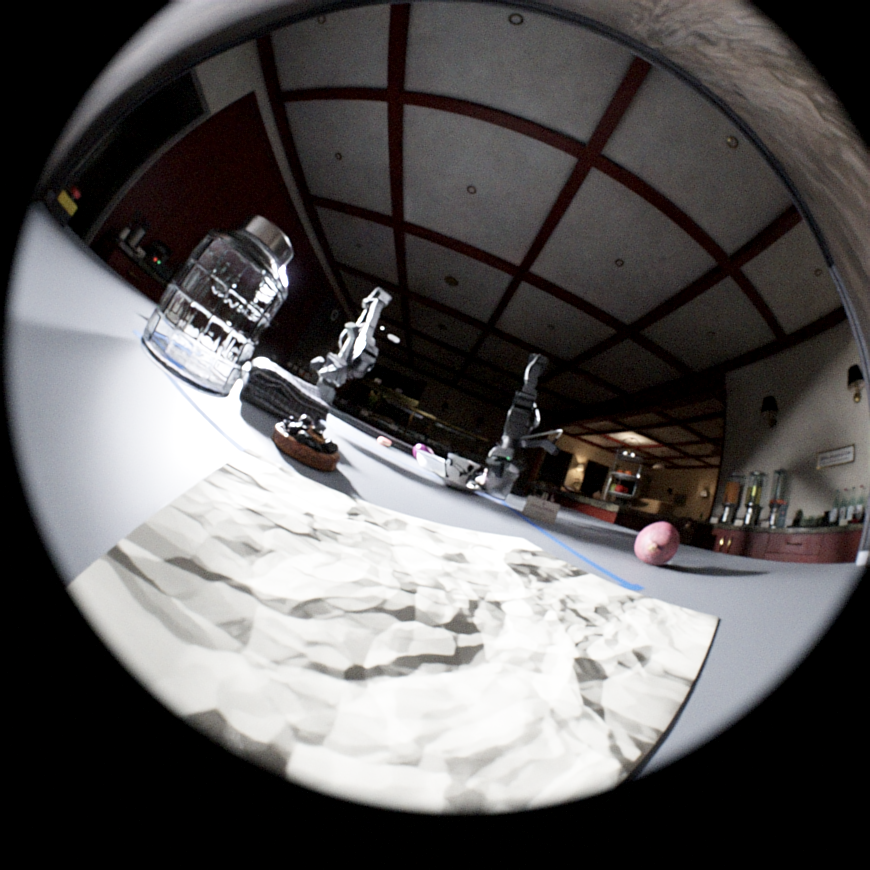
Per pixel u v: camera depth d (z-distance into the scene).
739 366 1.970
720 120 0.542
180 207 1.089
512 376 5.517
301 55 0.870
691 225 1.251
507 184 1.829
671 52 0.099
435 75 1.092
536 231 2.163
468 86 1.133
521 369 5.175
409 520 0.217
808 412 0.847
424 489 0.415
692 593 0.119
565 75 0.855
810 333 0.931
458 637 0.069
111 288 0.155
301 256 3.230
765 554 0.552
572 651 0.062
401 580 0.106
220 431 0.158
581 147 1.227
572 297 2.667
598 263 2.156
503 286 3.103
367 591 0.083
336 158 2.024
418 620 0.074
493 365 5.530
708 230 1.239
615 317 2.685
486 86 1.102
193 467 0.086
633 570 0.212
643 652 0.050
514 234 2.305
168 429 0.093
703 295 1.744
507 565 0.179
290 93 1.198
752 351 1.780
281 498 0.129
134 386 0.087
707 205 1.091
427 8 0.576
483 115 1.267
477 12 0.580
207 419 0.157
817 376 0.807
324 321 4.757
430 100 1.242
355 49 0.892
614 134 1.081
